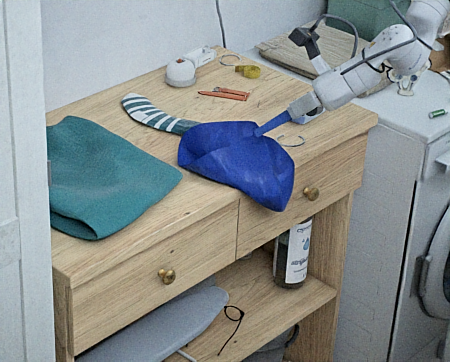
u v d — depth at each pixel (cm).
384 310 274.3
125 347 232.1
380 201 262.1
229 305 265.5
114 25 246.0
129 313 208.3
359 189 265.4
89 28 240.6
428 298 274.4
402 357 283.2
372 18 282.7
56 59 236.9
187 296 248.1
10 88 158.5
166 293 214.8
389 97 261.0
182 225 207.8
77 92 245.5
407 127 248.7
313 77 266.0
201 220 214.0
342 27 291.0
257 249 286.3
